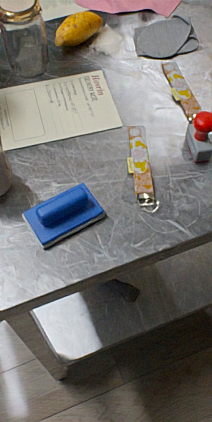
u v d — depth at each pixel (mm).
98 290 1205
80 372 1316
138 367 1322
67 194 588
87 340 1133
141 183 642
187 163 670
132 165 662
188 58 799
